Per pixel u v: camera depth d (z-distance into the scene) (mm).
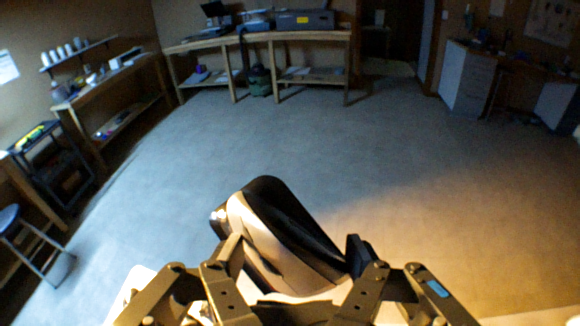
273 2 2321
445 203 1513
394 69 3785
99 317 934
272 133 2348
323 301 84
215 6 2334
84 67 1887
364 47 5001
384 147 2068
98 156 1897
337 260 134
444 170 1777
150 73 3094
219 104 3000
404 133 2224
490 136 2123
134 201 1725
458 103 2279
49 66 1375
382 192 1663
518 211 1322
